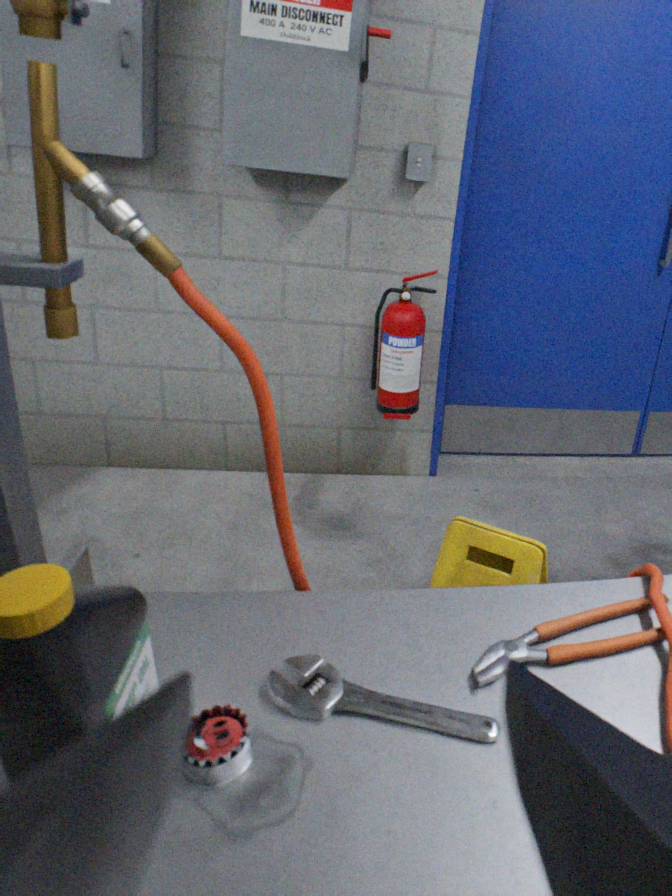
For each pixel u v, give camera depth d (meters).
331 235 1.932
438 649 0.565
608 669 0.580
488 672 0.536
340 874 0.366
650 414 2.723
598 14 2.067
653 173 2.334
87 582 0.514
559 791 0.081
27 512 0.494
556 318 2.432
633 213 2.369
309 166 1.688
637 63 2.167
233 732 0.420
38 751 0.303
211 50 1.644
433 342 2.161
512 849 0.404
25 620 0.278
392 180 1.929
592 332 2.499
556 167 2.221
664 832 0.062
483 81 2.042
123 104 1.534
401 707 0.487
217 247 1.838
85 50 1.461
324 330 2.032
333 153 1.696
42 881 0.052
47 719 0.295
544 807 0.085
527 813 0.090
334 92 1.639
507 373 2.455
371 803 0.415
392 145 1.891
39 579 0.298
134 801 0.069
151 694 0.082
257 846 0.371
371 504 2.107
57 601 0.291
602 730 0.084
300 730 0.456
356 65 1.631
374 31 1.565
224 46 1.651
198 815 0.380
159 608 0.533
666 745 0.508
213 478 2.044
